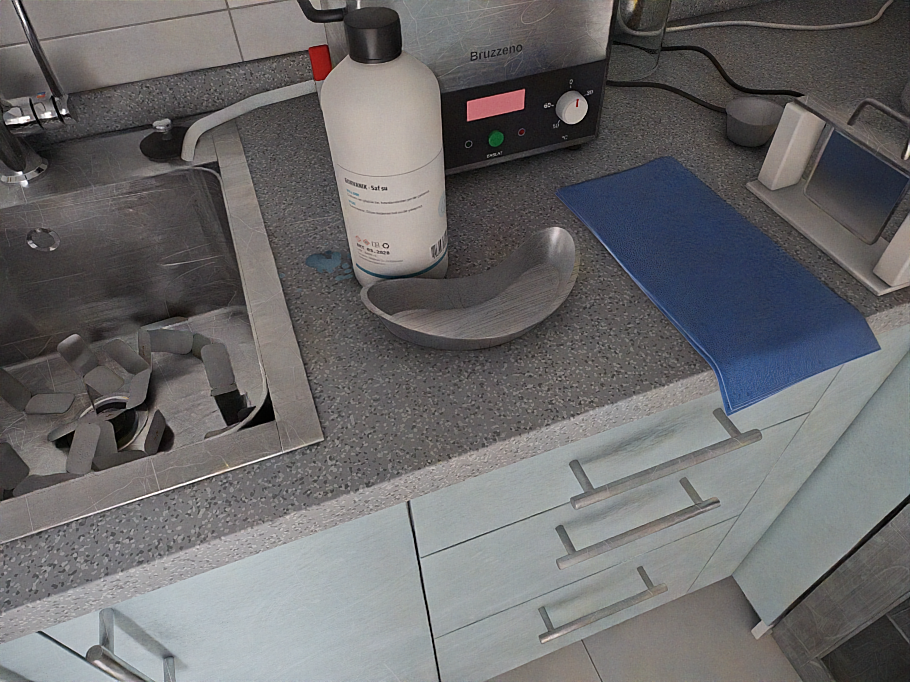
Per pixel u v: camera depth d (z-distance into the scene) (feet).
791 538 3.225
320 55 1.898
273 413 1.686
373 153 1.467
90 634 1.620
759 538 3.469
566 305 1.804
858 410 2.547
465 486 1.787
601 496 1.835
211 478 1.460
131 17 2.323
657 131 2.419
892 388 2.394
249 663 2.131
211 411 2.438
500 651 3.188
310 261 1.963
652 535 2.735
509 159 2.223
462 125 2.053
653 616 4.043
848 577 2.912
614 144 2.366
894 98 2.536
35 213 2.245
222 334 2.711
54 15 2.236
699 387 1.677
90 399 2.368
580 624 2.834
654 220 2.030
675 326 1.733
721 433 2.195
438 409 1.573
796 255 1.920
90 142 2.469
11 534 1.373
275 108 2.624
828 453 2.808
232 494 1.431
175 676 1.990
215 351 2.519
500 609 2.702
